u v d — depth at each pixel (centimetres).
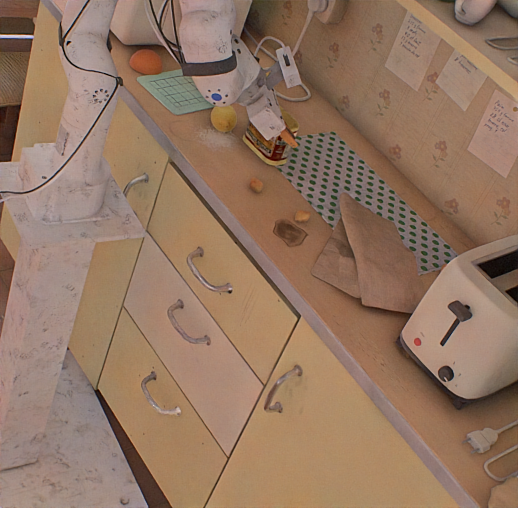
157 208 172.4
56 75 195.0
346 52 187.2
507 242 137.2
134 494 203.0
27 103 209.0
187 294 169.6
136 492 203.6
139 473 209.4
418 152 176.8
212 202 155.6
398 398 130.8
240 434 164.7
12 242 231.1
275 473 157.7
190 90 177.6
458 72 165.3
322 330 138.7
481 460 126.8
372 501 138.7
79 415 214.6
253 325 154.7
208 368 168.6
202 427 174.2
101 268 195.1
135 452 213.5
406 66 174.7
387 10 176.4
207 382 169.8
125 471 206.9
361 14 182.0
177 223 167.8
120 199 159.3
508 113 158.4
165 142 163.8
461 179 169.7
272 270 145.8
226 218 153.2
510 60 132.8
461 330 127.5
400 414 128.9
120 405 200.0
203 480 177.6
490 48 134.7
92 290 200.4
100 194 150.7
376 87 182.4
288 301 147.4
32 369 176.2
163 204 170.4
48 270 158.2
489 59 131.3
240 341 158.7
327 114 189.4
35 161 147.4
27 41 216.5
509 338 123.7
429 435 127.2
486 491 122.6
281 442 154.6
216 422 169.9
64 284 162.9
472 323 125.9
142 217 177.4
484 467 125.6
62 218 149.0
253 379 157.7
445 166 172.2
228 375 163.7
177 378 178.3
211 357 167.1
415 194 176.3
